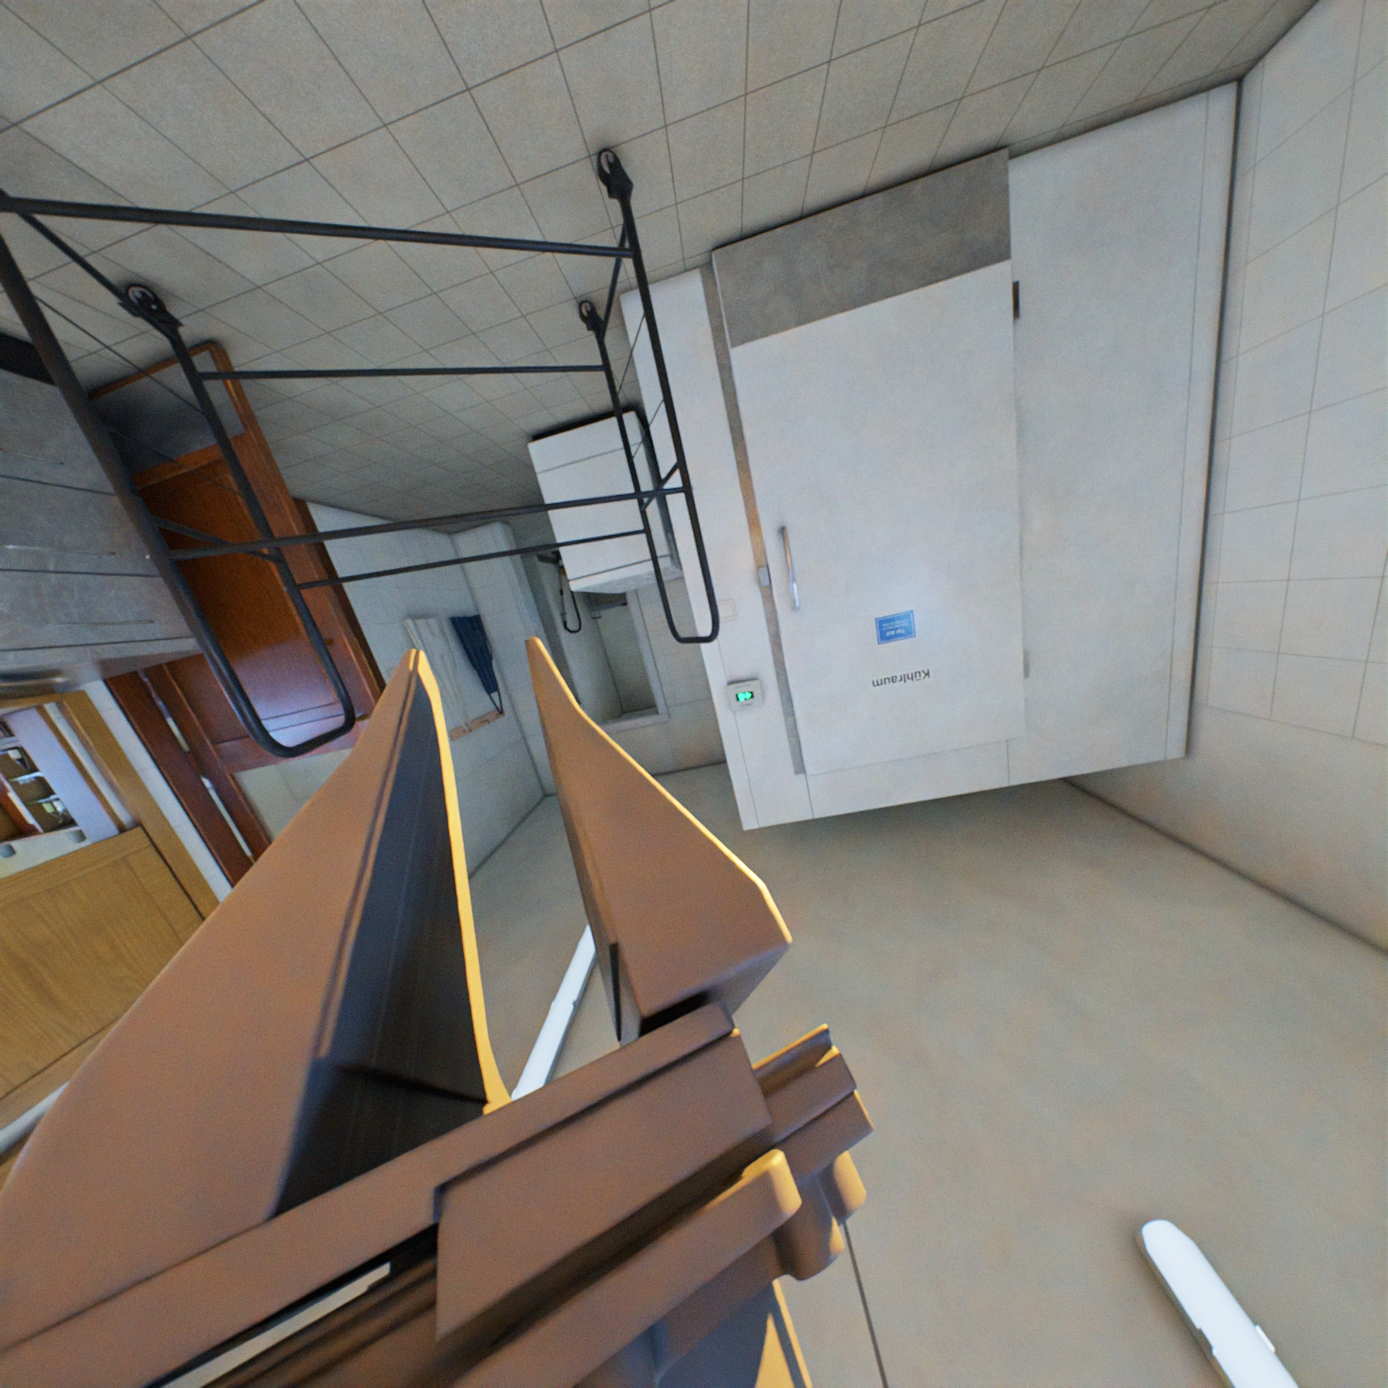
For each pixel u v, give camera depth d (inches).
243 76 29.44
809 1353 33.38
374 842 2.10
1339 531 47.05
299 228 32.26
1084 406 56.69
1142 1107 42.53
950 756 71.69
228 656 60.75
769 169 44.77
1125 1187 37.80
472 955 3.38
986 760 71.45
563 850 122.31
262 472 52.42
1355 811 50.70
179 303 44.00
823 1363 32.81
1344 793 51.34
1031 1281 34.21
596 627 273.82
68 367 28.98
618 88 35.01
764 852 98.82
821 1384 31.98
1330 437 46.27
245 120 31.64
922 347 53.88
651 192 44.21
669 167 42.16
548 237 46.43
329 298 47.43
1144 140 49.14
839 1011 58.89
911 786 73.71
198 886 62.93
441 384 66.25
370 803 2.23
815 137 42.64
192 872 62.60
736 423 59.92
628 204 40.44
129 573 47.03
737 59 34.98
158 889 59.11
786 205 49.48
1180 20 39.96
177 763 64.33
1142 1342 30.65
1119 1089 44.24
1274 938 54.98
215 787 67.77
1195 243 51.34
